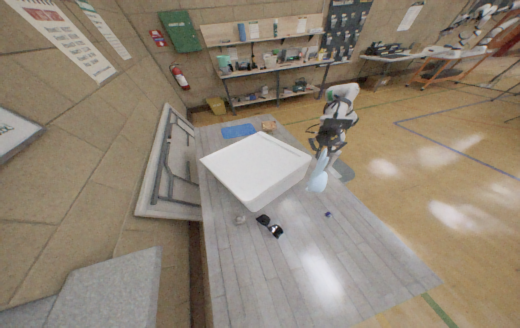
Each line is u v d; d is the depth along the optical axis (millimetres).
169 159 1201
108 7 1405
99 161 667
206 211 733
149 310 361
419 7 2565
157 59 2167
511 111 2242
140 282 398
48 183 467
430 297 883
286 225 654
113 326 341
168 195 949
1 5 545
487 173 1480
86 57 852
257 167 628
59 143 542
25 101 496
